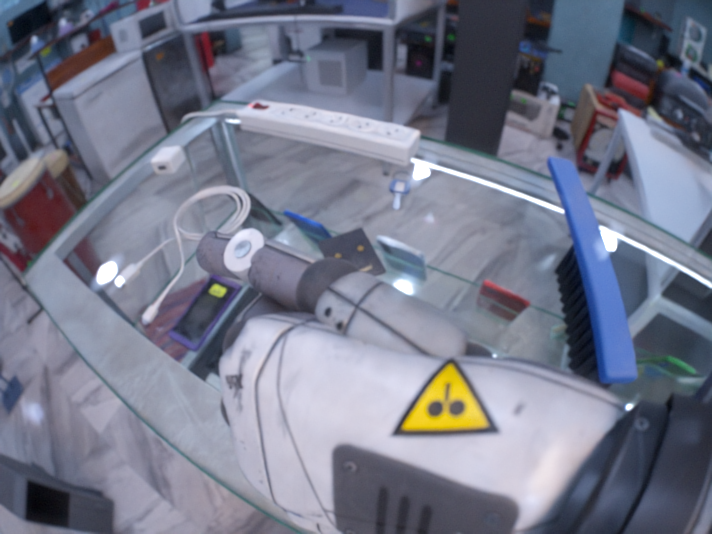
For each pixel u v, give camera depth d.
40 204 1.053
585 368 0.239
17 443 0.967
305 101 2.133
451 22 2.319
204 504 0.948
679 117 1.606
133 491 0.945
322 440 0.070
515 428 0.052
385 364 0.071
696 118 1.520
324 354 0.077
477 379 0.063
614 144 1.152
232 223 0.389
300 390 0.074
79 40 2.659
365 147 0.447
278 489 0.083
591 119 1.718
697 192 0.725
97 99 1.572
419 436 0.060
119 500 0.912
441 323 0.080
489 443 0.053
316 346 0.079
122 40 1.704
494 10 1.210
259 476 0.087
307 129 0.469
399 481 0.059
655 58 2.206
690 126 1.592
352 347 0.077
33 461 0.933
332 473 0.068
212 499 0.962
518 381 0.060
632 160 0.847
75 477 0.936
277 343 0.083
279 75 2.496
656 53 2.404
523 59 1.887
